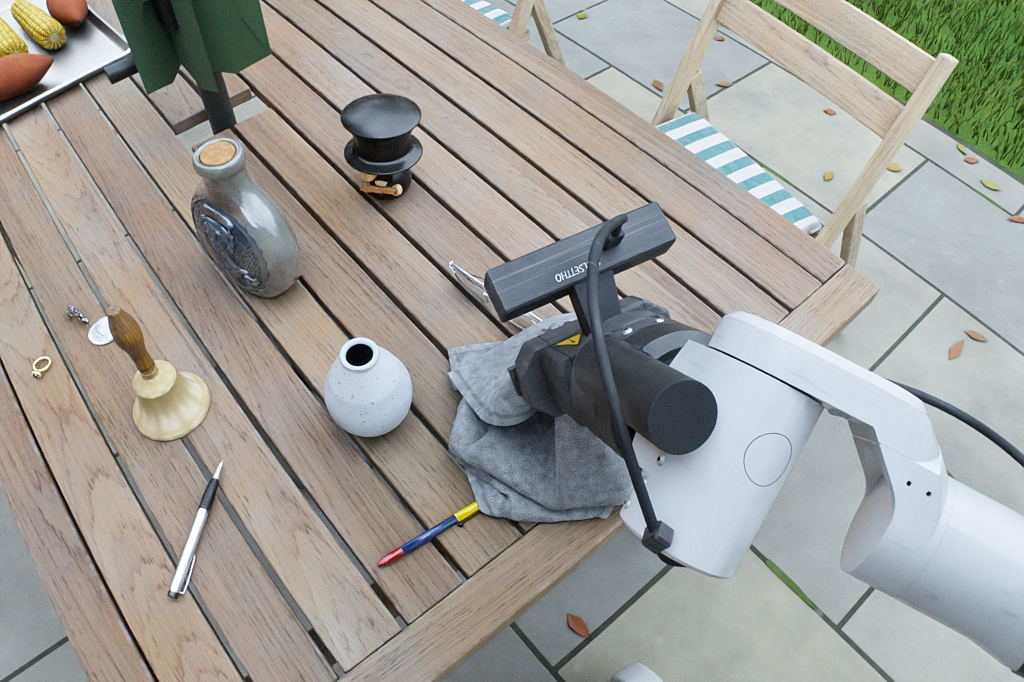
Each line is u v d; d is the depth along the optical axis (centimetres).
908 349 169.4
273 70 109.7
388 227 90.1
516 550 66.7
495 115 102.6
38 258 87.8
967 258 186.6
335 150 98.5
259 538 67.2
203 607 134.9
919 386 163.3
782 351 33.6
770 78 231.5
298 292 84.2
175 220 91.2
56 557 65.6
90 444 72.7
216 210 74.4
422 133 100.4
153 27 88.2
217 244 77.0
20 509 68.3
